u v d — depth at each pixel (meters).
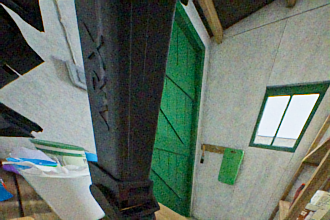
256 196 1.247
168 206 1.502
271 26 0.775
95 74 0.091
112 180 0.140
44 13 0.433
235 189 1.360
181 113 1.122
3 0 0.126
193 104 1.183
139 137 0.129
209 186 1.566
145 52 0.091
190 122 1.251
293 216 0.452
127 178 0.149
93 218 0.241
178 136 1.190
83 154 0.477
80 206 0.214
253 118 1.014
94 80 0.095
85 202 0.218
